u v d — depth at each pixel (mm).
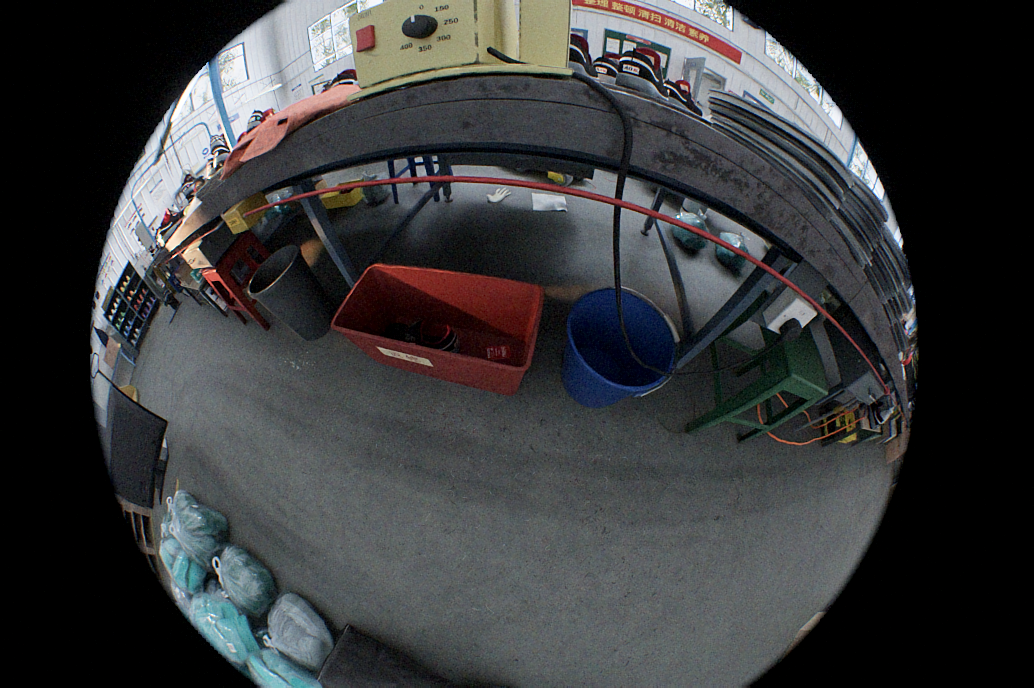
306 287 715
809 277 176
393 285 775
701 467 631
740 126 117
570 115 127
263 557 423
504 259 1078
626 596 450
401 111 137
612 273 1044
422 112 139
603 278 1027
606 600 453
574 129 136
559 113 127
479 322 838
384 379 804
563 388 787
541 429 725
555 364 829
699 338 617
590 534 568
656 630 353
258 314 846
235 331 933
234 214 213
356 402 761
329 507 582
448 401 769
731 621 258
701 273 1087
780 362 357
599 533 567
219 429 652
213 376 787
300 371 815
